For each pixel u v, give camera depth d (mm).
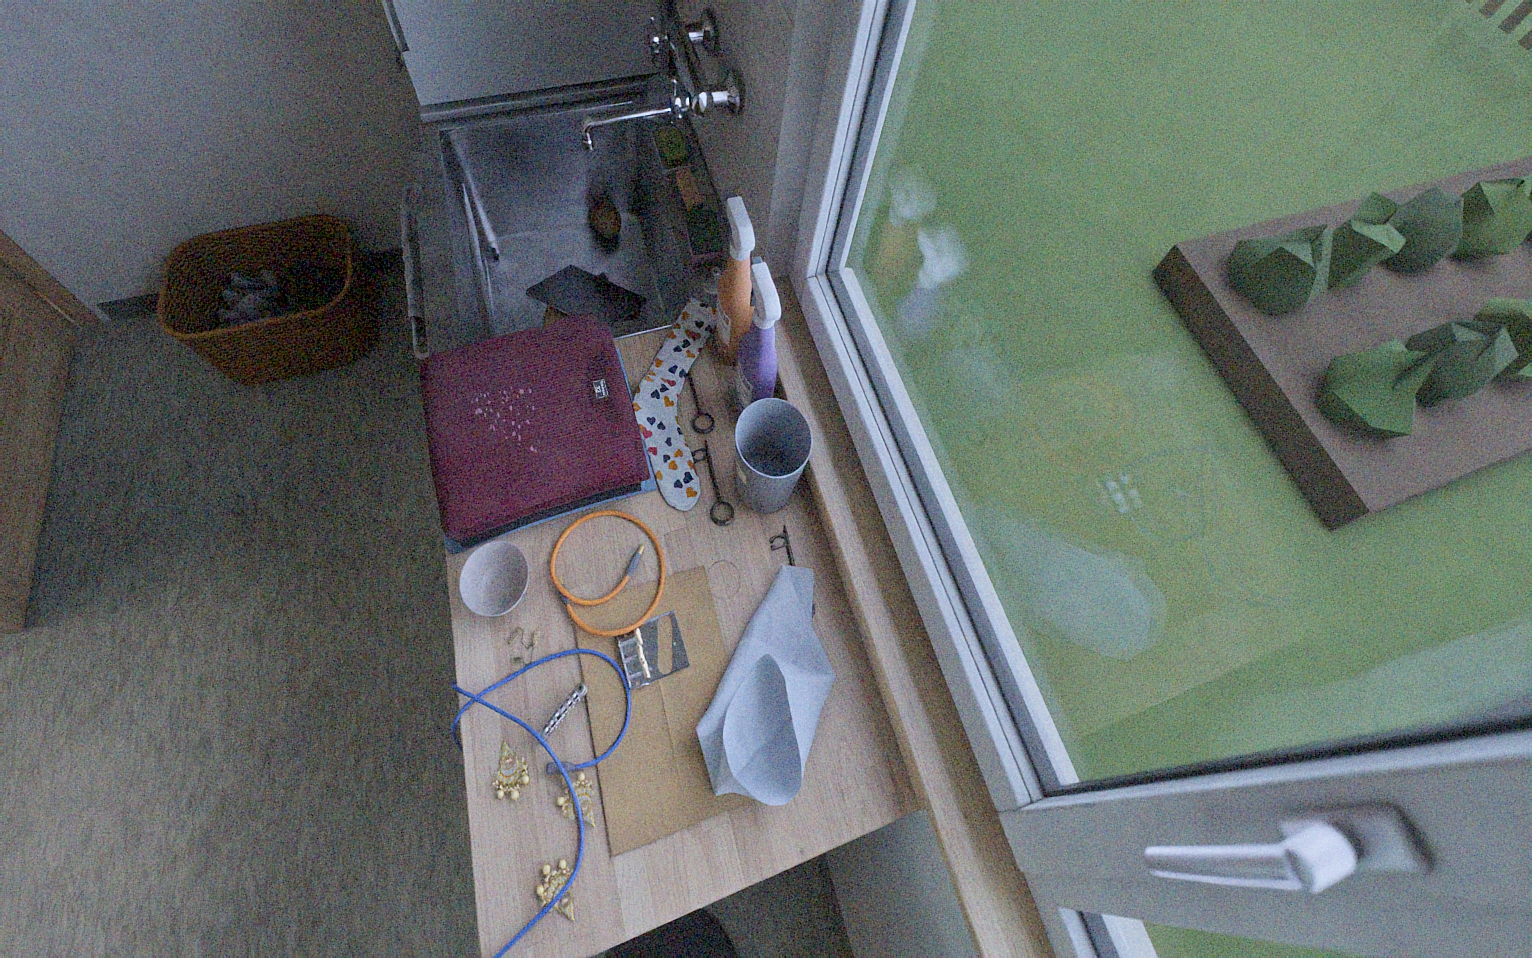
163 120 1694
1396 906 349
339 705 1650
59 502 1815
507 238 1524
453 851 1534
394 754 1612
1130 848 518
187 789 1543
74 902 1432
